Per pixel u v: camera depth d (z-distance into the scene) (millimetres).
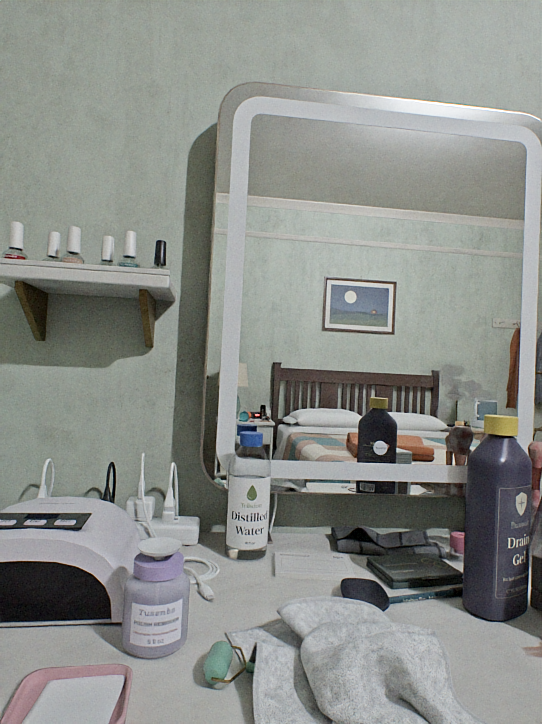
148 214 778
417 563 627
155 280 653
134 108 779
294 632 461
